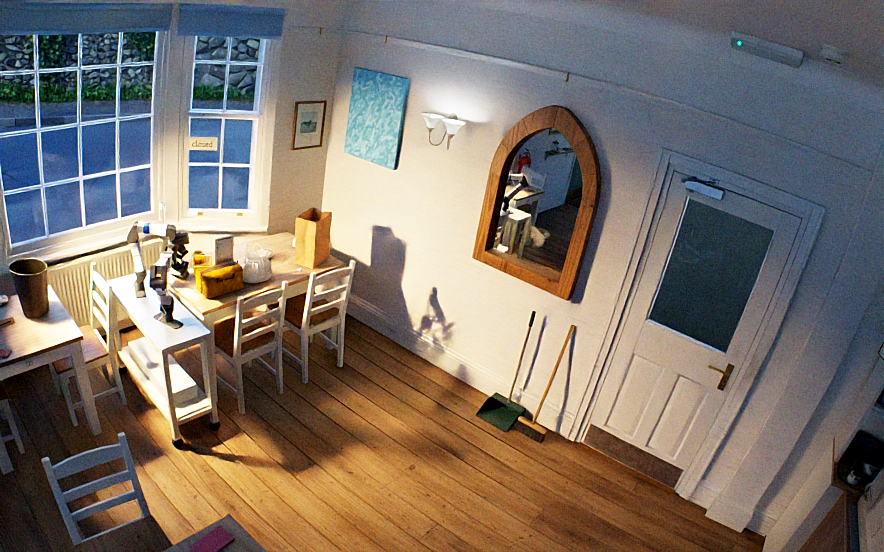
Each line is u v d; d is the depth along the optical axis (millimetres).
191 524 2467
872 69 1733
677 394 3180
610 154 3088
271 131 3926
